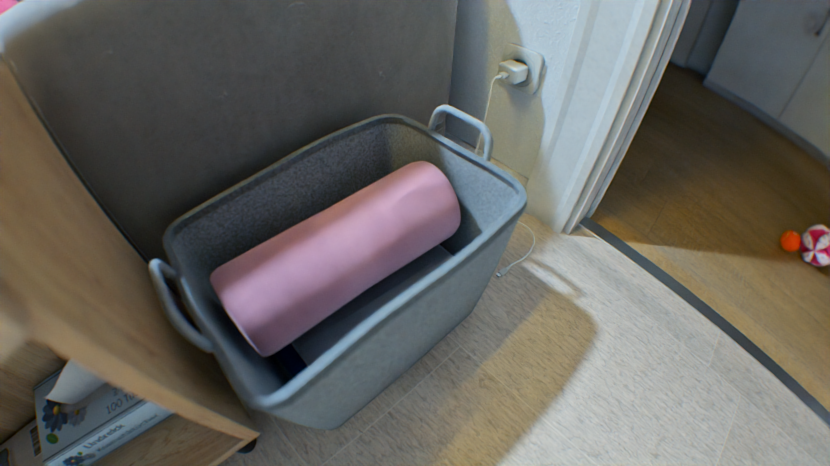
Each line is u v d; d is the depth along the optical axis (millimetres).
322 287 373
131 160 307
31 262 118
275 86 387
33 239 129
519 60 558
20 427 286
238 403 370
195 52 292
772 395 442
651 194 805
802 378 451
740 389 462
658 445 423
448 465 429
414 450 443
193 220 371
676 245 691
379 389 462
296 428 456
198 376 297
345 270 386
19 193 130
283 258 362
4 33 151
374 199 420
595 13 398
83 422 275
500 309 592
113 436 295
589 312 585
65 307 133
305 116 448
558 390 496
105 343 158
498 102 652
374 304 448
